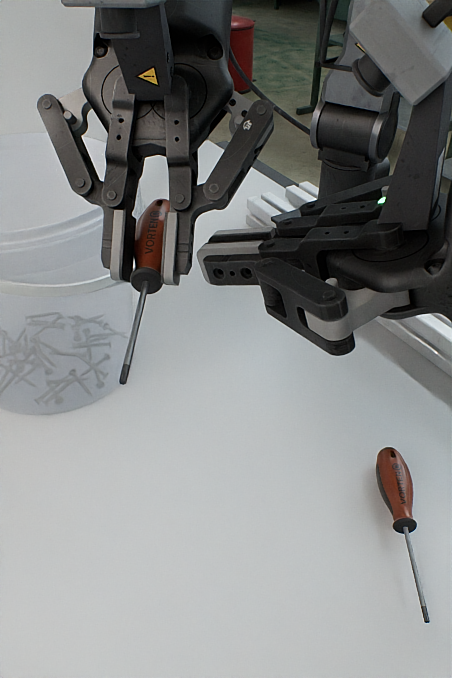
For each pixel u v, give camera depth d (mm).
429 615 411
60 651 392
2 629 403
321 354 626
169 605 416
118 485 495
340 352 233
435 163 222
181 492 490
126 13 243
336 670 383
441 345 594
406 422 551
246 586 427
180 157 309
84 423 550
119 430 543
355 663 387
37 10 867
